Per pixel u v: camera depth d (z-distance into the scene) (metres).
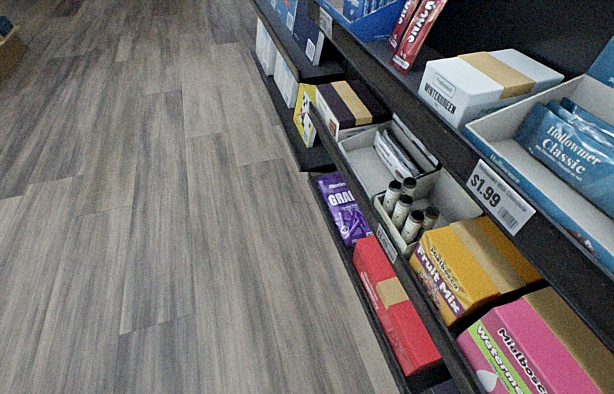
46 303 0.974
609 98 0.257
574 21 0.273
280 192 1.311
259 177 1.373
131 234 1.157
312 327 0.930
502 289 0.330
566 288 0.206
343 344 0.898
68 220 1.199
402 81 0.338
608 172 0.225
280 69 1.315
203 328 0.926
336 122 0.598
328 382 0.832
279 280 1.034
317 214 1.231
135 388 0.819
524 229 0.227
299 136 1.124
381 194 0.493
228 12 2.884
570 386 0.249
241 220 1.207
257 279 1.036
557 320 0.285
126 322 0.936
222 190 1.316
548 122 0.259
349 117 0.594
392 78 0.354
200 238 1.147
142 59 2.182
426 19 0.366
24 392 0.810
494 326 0.297
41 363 0.857
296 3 0.897
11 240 1.134
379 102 0.648
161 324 0.933
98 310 0.960
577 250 0.193
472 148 0.259
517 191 0.226
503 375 0.299
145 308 0.966
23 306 0.967
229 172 1.393
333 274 1.051
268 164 1.432
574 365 0.260
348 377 0.840
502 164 0.242
